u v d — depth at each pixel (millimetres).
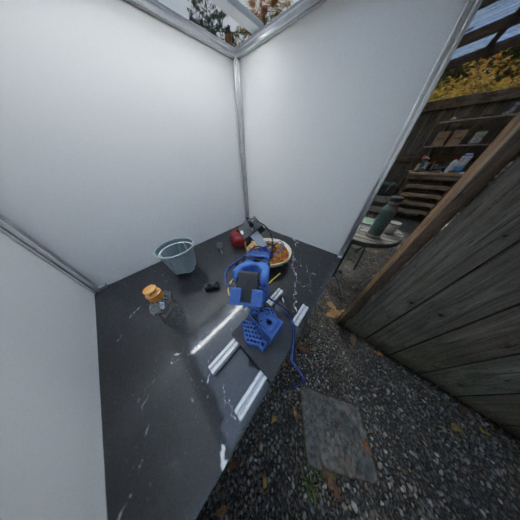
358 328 923
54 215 355
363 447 627
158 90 399
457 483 557
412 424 681
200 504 182
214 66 472
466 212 409
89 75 312
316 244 667
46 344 241
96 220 414
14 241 317
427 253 511
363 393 774
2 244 286
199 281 508
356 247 1951
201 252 663
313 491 549
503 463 591
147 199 486
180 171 526
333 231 577
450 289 517
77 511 159
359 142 396
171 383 280
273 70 451
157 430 232
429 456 607
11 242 308
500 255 406
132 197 454
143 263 564
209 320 386
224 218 790
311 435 657
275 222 784
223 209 757
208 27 20439
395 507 521
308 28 358
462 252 452
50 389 207
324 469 585
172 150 481
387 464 593
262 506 531
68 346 273
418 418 697
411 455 612
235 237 659
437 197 2286
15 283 259
